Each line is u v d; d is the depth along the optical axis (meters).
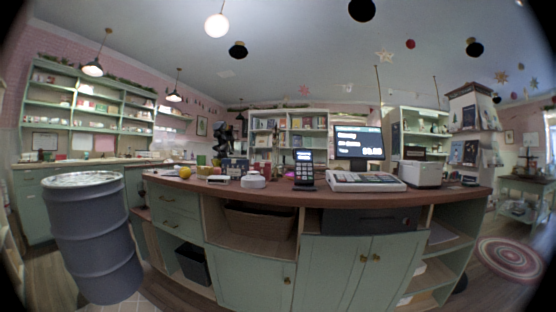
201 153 3.979
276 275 0.521
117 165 1.316
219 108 4.749
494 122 0.342
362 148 0.645
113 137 1.471
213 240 0.624
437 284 0.328
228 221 0.703
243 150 4.599
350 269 0.452
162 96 2.519
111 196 0.575
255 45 1.906
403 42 1.309
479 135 0.428
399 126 1.742
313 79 2.996
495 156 0.348
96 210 0.446
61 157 0.684
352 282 0.442
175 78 2.680
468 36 0.586
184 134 3.298
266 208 0.906
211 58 2.160
